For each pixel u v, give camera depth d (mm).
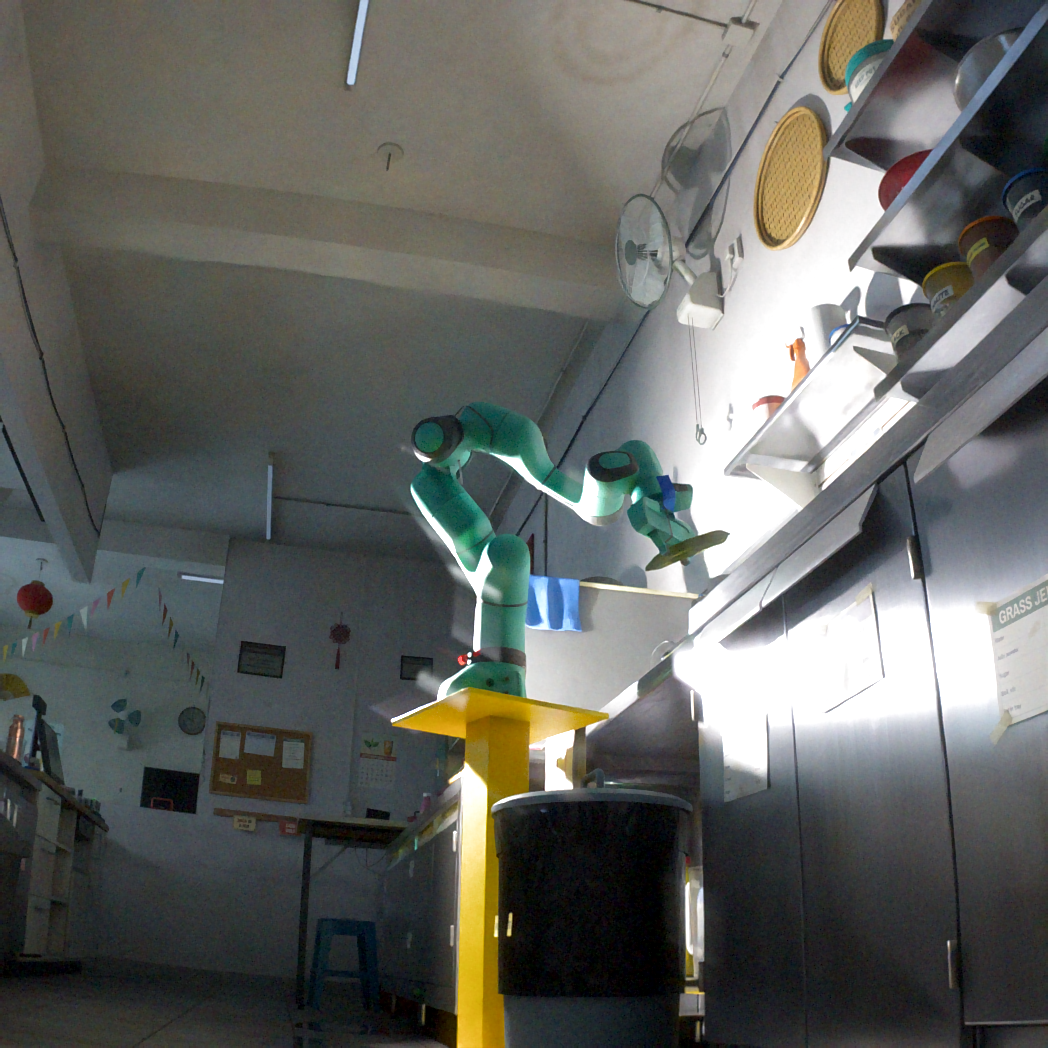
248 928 6002
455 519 2202
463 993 1815
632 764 2585
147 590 8152
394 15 3151
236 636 6836
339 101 3510
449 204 4042
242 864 6176
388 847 4301
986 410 811
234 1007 3789
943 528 905
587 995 1308
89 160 3707
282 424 5669
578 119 3603
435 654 7178
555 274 4116
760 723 1233
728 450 3181
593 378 4920
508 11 3143
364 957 4680
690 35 3216
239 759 6463
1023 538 785
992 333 848
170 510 6721
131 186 3765
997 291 1506
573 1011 1309
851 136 2030
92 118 3498
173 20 3105
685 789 2860
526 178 3900
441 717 2037
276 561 7154
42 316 4100
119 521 6885
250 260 3977
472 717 2031
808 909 1041
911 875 868
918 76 1855
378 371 5179
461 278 4105
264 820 6333
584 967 1326
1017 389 765
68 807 4419
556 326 4815
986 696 806
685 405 3615
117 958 5664
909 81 1870
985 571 833
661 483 2135
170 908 5914
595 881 1380
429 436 2180
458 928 2522
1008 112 1531
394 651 7106
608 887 1376
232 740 6504
